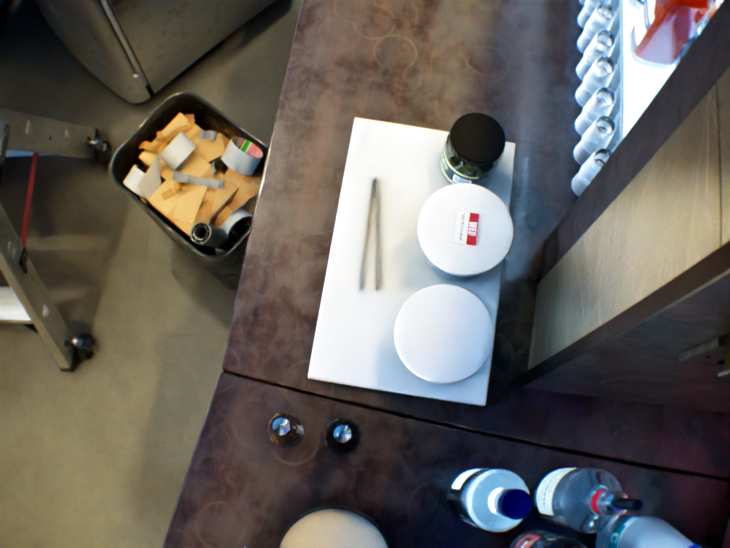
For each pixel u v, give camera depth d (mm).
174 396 2046
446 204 996
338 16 1196
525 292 1069
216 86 2301
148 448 2007
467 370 937
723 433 1006
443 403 1028
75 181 2223
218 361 2072
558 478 906
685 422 1013
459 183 1004
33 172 1815
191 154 1723
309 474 1004
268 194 1113
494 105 1149
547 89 1157
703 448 1001
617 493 759
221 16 2191
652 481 991
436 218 991
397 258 1072
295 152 1131
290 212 1105
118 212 2193
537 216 1099
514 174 1118
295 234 1096
